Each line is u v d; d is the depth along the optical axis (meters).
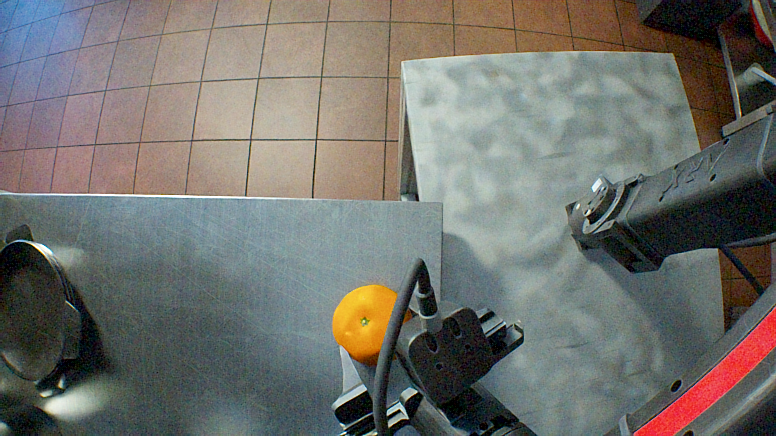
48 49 1.370
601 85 0.506
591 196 0.404
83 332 0.410
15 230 0.401
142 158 1.306
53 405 0.397
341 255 0.423
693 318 0.469
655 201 0.286
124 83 1.342
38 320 0.390
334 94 1.331
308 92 1.332
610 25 1.373
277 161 1.304
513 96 0.503
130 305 0.415
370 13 1.369
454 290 0.475
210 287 0.419
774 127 0.174
